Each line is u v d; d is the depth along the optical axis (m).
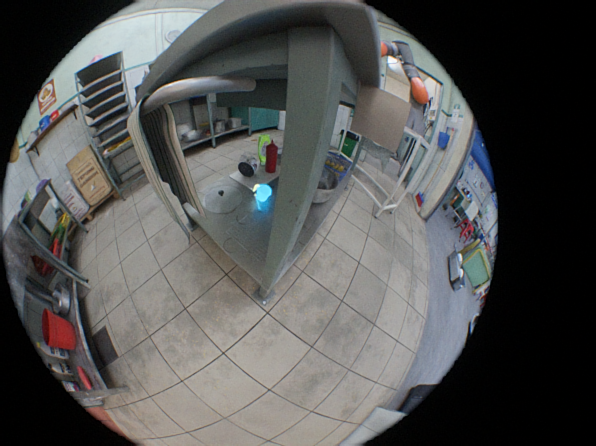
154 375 0.322
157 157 0.317
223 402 0.279
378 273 0.657
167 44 0.589
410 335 0.294
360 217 0.974
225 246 0.601
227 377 0.384
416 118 0.304
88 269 0.662
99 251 0.790
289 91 0.080
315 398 0.257
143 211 1.080
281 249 0.242
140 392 0.204
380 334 0.405
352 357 0.373
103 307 0.508
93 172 0.862
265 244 0.603
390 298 0.528
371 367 0.284
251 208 0.742
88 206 0.992
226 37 0.051
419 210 0.951
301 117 0.091
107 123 0.869
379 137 0.150
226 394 0.315
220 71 0.105
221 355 0.462
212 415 0.208
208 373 0.391
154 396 0.219
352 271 0.698
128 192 1.317
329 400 0.223
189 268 0.757
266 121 2.211
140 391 0.210
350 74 0.077
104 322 0.442
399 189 1.319
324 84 0.059
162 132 0.170
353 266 0.718
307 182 0.129
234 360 0.447
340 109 1.477
